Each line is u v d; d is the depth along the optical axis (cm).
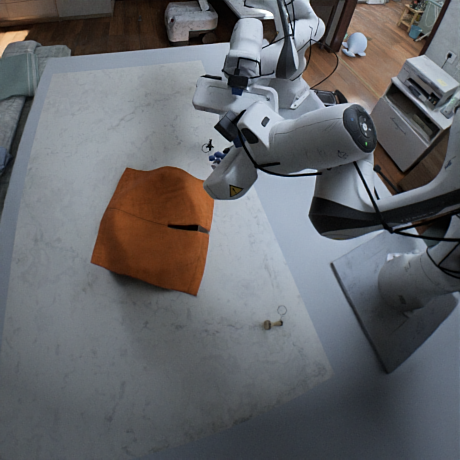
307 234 59.3
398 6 502.1
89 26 327.7
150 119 96.1
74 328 34.5
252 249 56.4
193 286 47.4
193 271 50.4
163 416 22.0
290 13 92.2
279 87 100.6
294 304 42.5
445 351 24.7
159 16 362.7
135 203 63.8
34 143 79.2
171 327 38.3
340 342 32.7
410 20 397.0
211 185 38.1
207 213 63.8
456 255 28.0
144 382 27.2
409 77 161.0
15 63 149.0
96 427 18.9
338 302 41.2
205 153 84.6
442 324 29.7
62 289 41.9
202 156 83.4
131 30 324.9
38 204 60.6
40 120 88.6
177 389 26.5
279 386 26.6
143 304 42.5
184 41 291.9
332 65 284.1
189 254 52.1
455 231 29.7
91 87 108.2
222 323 39.5
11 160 94.6
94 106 98.9
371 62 293.7
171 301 43.8
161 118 97.0
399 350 27.4
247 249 56.5
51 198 63.2
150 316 40.1
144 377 28.0
